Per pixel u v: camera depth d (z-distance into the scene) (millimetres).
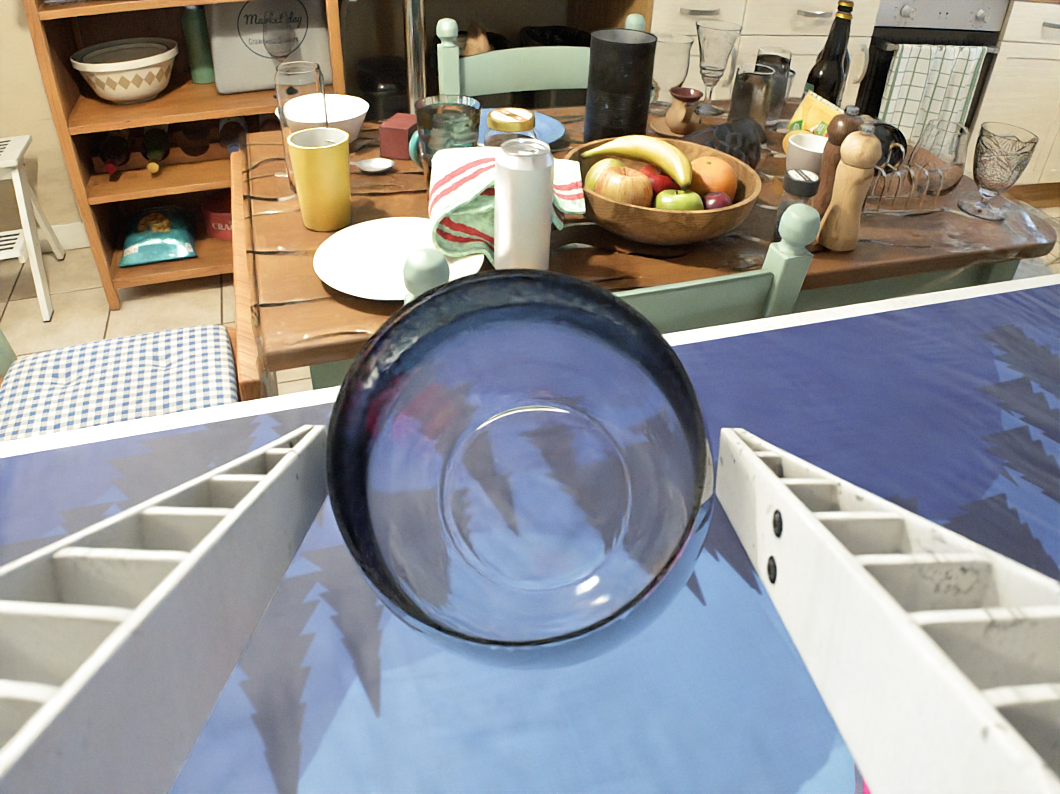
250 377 801
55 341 2069
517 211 850
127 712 69
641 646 445
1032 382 675
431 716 404
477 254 928
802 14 2184
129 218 2472
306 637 439
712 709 413
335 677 420
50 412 1088
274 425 587
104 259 2100
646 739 398
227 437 574
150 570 88
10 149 2041
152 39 2098
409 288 655
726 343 702
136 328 2133
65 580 88
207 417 592
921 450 593
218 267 2237
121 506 512
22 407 1096
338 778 374
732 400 635
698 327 796
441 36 1395
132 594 89
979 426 620
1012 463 584
